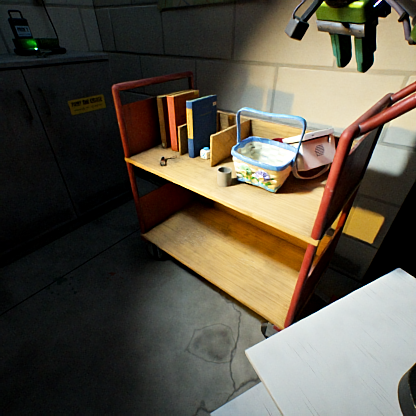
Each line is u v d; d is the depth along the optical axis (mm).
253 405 845
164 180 1957
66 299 1201
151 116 1070
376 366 514
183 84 1418
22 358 993
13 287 1263
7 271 1347
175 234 1279
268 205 760
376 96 889
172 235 1273
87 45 1651
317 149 835
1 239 1295
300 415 452
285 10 951
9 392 905
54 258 1416
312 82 998
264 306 944
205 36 1204
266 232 1281
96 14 1619
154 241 1240
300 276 722
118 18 1513
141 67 1573
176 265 1363
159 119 1058
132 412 848
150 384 911
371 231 1107
